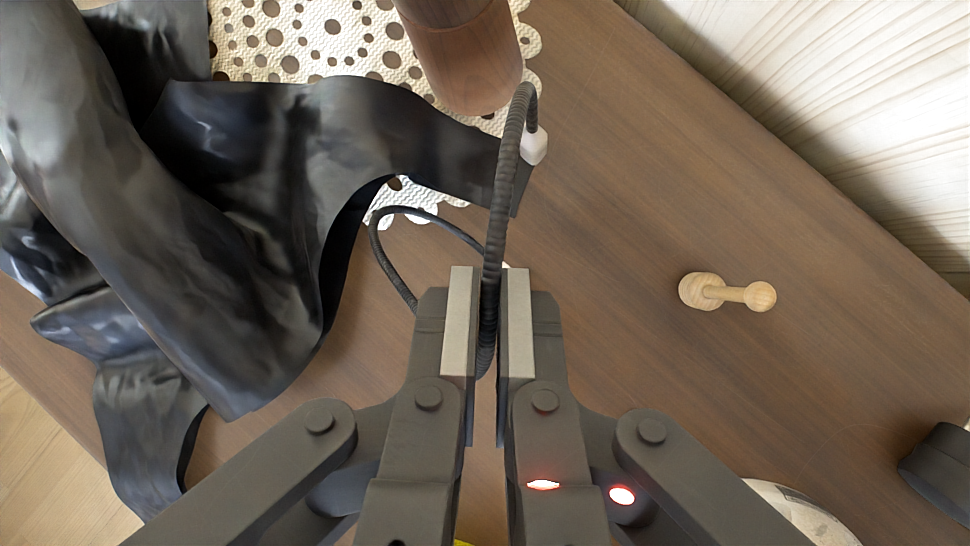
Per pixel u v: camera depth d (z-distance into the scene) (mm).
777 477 346
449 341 123
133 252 291
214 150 344
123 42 372
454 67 278
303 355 327
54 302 371
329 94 329
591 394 355
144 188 299
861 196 381
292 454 99
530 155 258
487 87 311
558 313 137
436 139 347
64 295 373
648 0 372
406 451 101
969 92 240
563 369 124
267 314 332
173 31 364
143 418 361
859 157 344
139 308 293
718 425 349
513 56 309
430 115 343
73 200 286
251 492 94
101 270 288
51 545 1277
